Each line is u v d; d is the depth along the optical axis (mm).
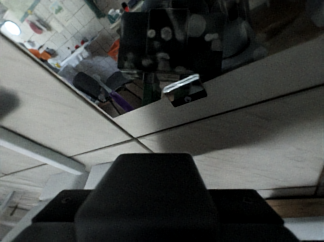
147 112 121
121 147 171
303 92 96
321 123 116
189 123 130
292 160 162
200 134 139
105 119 134
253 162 173
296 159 160
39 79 105
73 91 113
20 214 724
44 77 103
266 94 98
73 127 148
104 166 201
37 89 113
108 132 149
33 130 158
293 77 88
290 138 133
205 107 112
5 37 85
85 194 73
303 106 104
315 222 174
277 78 89
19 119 145
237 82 93
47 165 238
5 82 110
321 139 131
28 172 274
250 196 69
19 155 215
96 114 129
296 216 237
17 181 332
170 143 155
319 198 236
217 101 106
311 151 146
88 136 158
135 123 134
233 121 122
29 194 435
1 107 133
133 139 158
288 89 94
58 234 51
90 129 148
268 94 98
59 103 122
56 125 147
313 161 161
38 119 142
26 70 100
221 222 57
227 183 231
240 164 179
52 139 170
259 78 90
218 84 95
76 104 122
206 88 99
